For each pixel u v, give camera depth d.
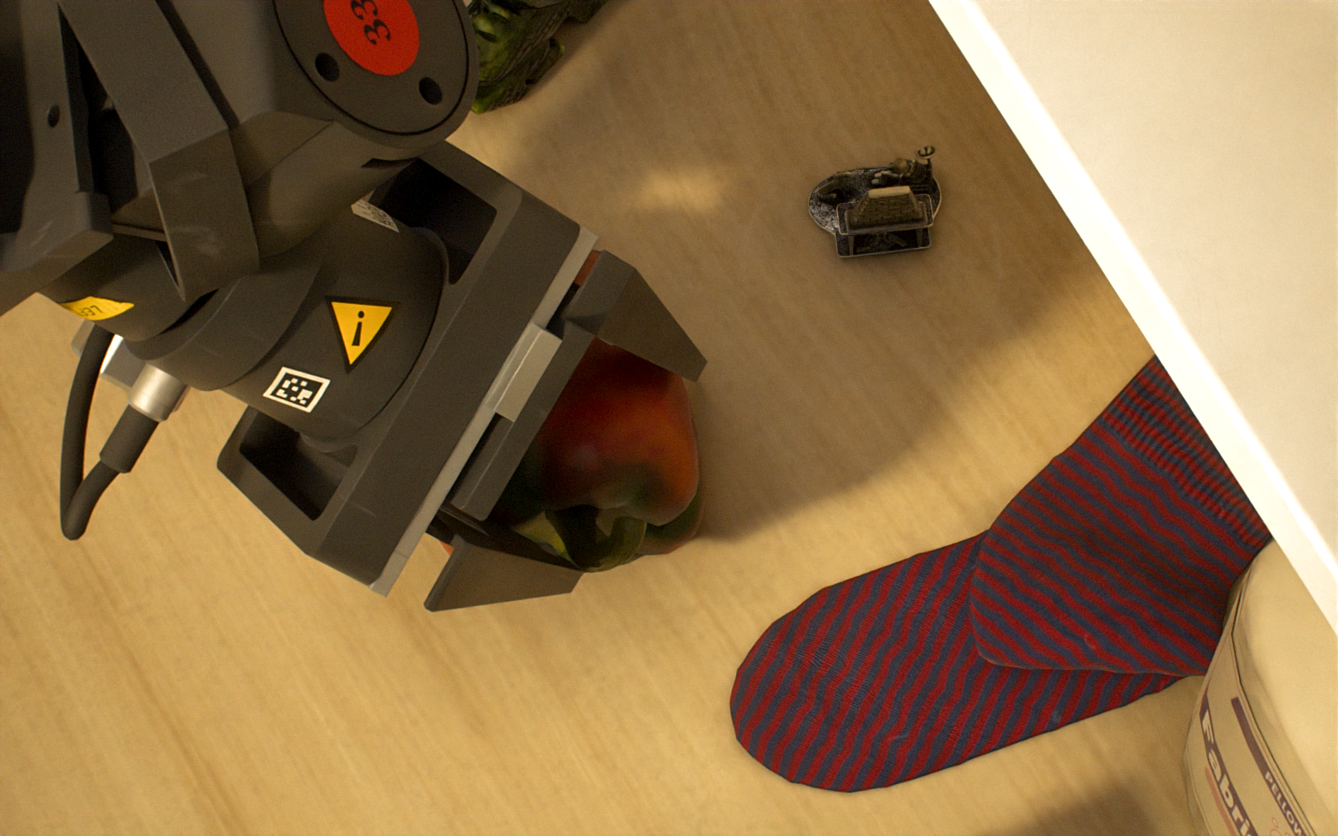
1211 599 1.028
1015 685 1.026
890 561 1.041
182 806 1.017
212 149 0.780
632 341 0.926
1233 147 0.599
